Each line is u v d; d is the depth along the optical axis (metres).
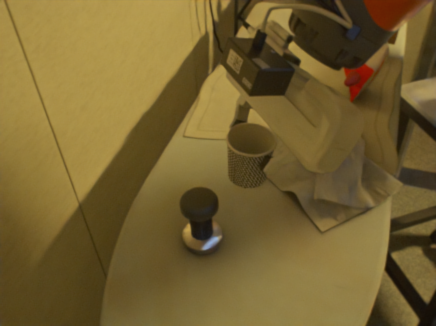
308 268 0.637
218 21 1.433
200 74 1.367
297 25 0.476
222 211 0.720
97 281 0.988
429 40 1.541
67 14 0.720
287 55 0.535
